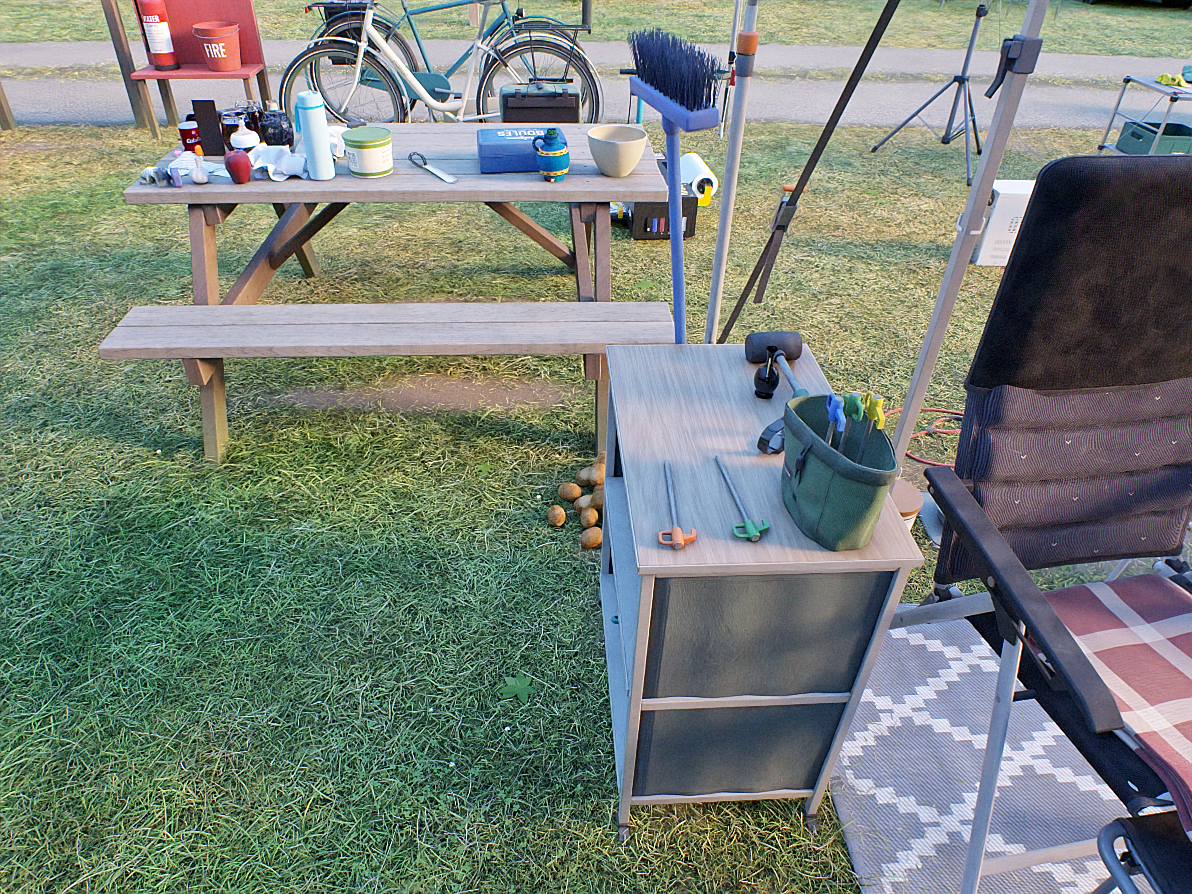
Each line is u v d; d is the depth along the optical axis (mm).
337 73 6714
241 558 2087
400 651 1840
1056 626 1109
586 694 1777
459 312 2305
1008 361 1253
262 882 1414
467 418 2626
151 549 2109
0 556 2043
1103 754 1126
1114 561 2147
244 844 1482
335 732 1658
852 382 2854
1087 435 1372
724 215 1496
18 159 4748
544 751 1646
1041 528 1444
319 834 1494
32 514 2207
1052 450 1361
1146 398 1352
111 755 1618
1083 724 1174
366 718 1713
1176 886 1048
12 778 1564
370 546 2124
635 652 1209
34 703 1705
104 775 1577
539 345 2178
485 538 2141
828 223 4123
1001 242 3668
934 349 1504
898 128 5016
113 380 2775
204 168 2280
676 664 1250
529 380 2828
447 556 2111
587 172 2428
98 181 4423
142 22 4798
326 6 4724
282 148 2335
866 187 4587
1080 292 1184
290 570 2029
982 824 1302
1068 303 1193
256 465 2403
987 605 1249
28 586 1977
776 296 3419
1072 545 1453
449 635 1893
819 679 1292
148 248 3673
